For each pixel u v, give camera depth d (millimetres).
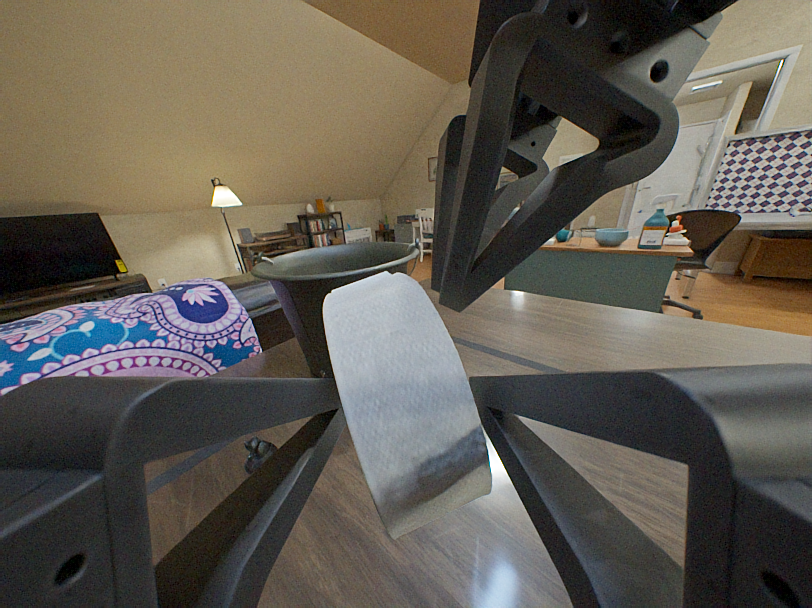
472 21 2647
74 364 470
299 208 4443
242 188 3494
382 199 5831
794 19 2204
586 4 54
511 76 59
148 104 2210
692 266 1847
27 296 2375
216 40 2112
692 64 58
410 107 3986
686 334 560
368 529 270
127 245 2952
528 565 234
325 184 4387
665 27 56
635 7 55
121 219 2879
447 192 114
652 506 269
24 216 2270
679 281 2836
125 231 2920
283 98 2800
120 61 1915
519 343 579
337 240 4860
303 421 415
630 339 559
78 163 2280
